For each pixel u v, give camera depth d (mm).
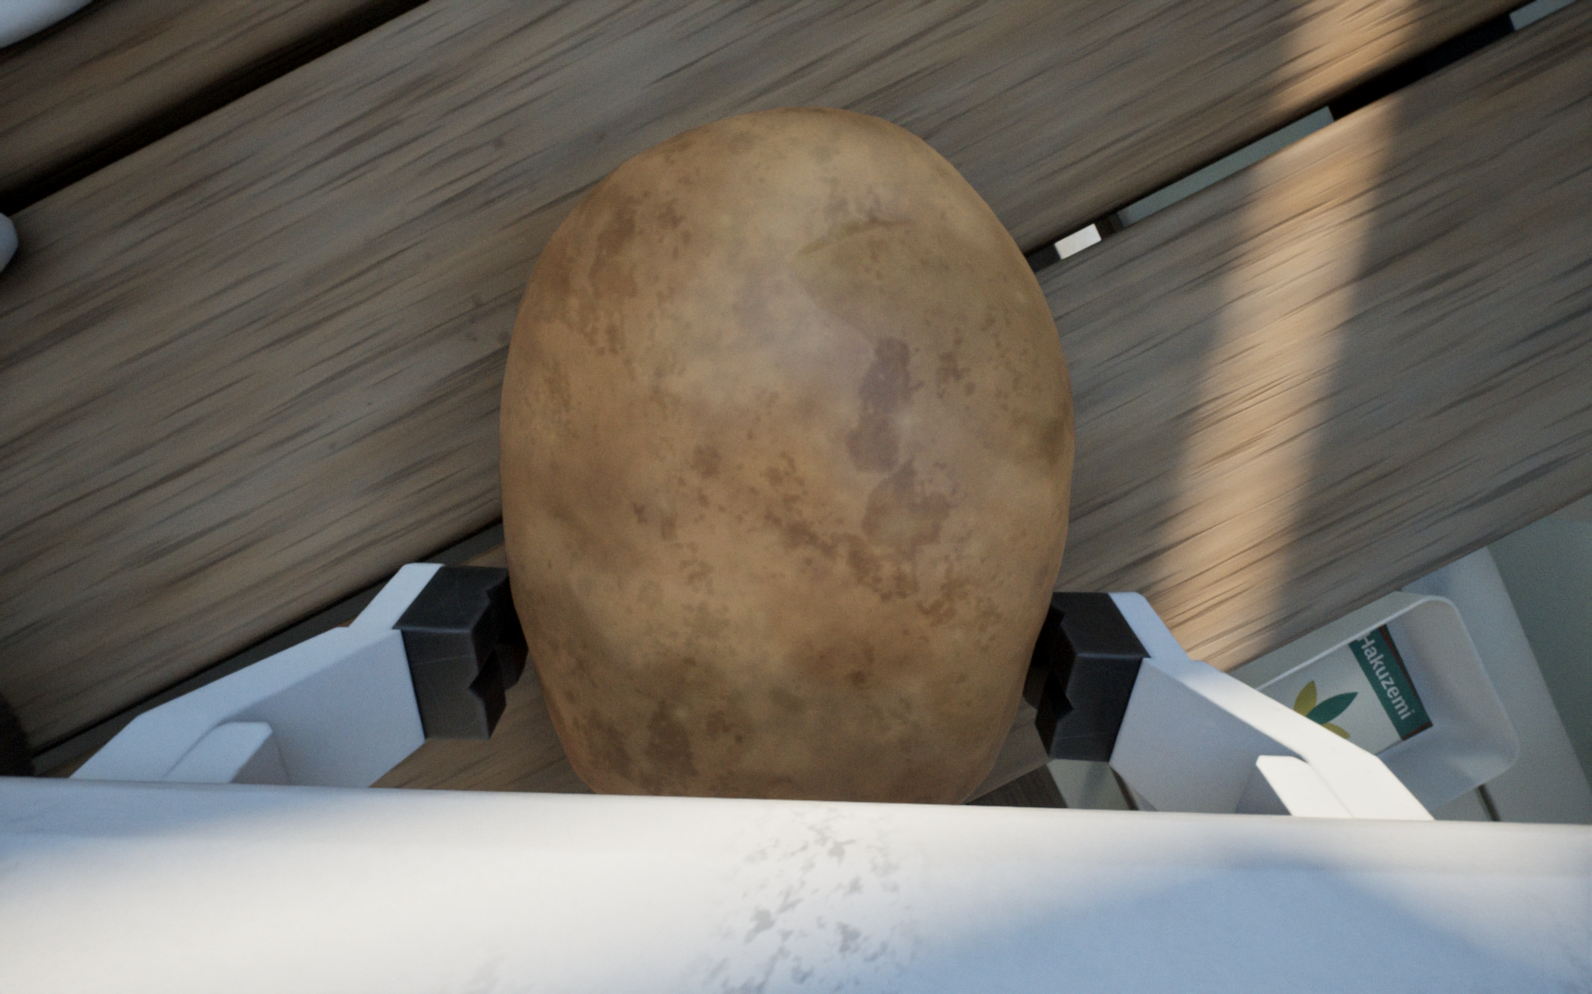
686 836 55
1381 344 139
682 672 79
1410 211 137
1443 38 136
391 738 92
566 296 79
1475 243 138
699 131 79
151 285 132
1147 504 140
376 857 52
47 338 132
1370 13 134
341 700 84
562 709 91
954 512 74
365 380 134
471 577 100
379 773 91
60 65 129
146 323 132
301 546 136
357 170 131
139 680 138
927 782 86
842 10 131
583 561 79
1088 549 140
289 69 136
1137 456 139
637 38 131
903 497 72
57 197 131
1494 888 55
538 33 130
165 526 135
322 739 83
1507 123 136
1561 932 52
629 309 74
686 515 73
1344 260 137
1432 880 55
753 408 69
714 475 71
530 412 83
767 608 75
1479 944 51
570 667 86
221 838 52
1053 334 83
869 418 70
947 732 84
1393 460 141
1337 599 143
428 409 135
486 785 141
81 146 131
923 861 54
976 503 75
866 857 54
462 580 99
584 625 81
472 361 135
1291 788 72
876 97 133
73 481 134
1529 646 428
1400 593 394
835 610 75
